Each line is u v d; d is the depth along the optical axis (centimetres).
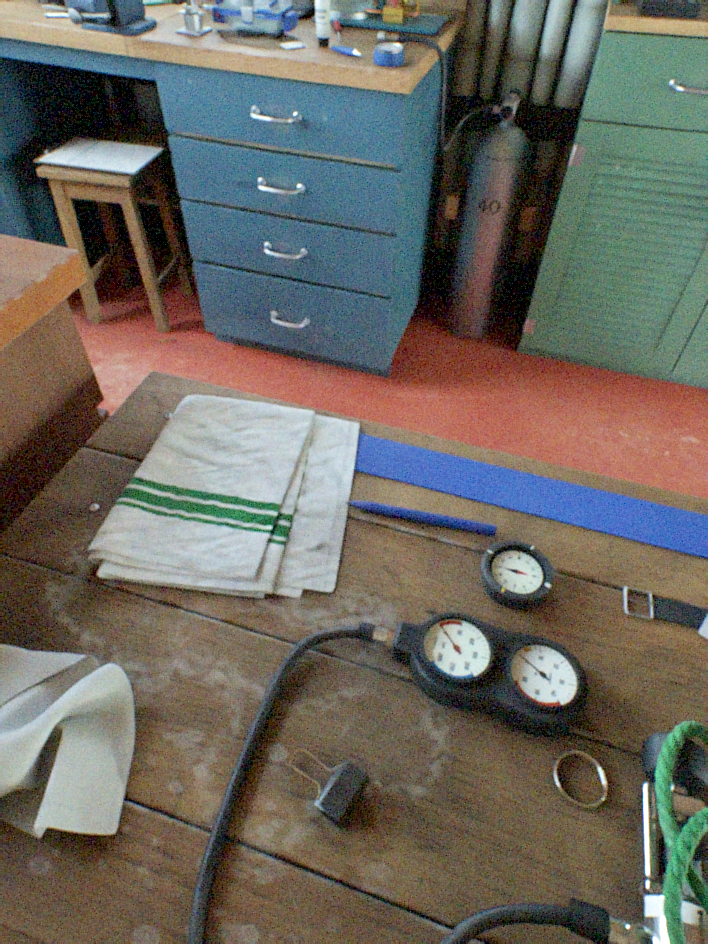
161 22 154.7
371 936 35.1
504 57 180.0
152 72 151.5
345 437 62.4
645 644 47.8
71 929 35.2
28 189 198.3
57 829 38.4
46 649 46.4
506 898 36.5
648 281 177.1
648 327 186.2
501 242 191.2
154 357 205.2
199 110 152.4
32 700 42.1
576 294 186.2
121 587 50.4
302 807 39.4
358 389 196.2
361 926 35.4
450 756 41.8
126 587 50.3
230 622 48.5
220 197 167.1
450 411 189.8
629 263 174.8
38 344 61.3
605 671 46.2
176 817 39.3
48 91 197.5
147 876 36.8
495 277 200.3
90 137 197.9
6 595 49.5
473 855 37.9
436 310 229.1
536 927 35.6
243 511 54.8
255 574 50.4
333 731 42.7
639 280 177.6
